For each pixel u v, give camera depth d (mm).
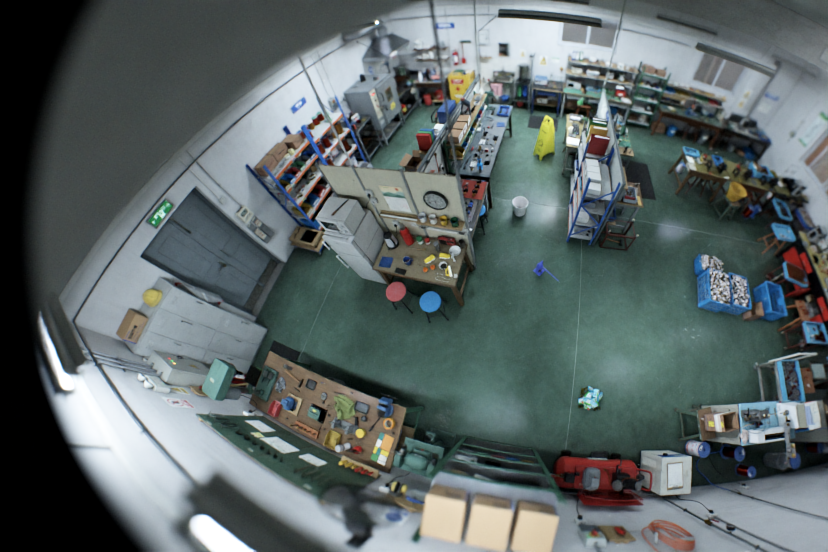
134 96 181
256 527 287
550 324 3539
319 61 3809
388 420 2136
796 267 3259
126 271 1464
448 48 5974
